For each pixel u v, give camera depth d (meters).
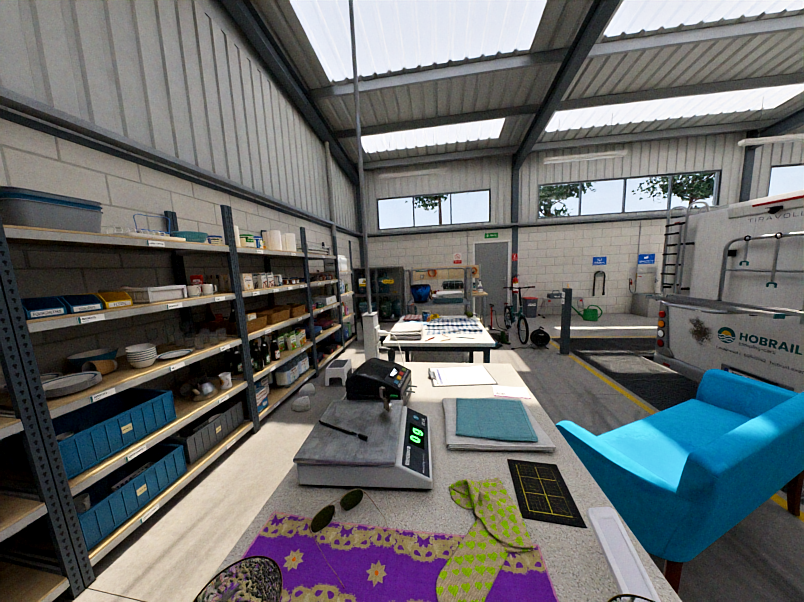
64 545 1.118
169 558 1.307
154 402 1.553
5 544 1.274
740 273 2.600
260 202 3.344
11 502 1.071
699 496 0.811
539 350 4.169
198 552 1.332
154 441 1.502
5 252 0.986
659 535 0.913
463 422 0.875
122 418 1.393
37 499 1.104
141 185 1.989
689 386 2.796
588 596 0.425
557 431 0.850
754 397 1.498
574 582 0.446
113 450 1.350
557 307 6.873
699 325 3.039
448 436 0.824
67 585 1.122
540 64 3.885
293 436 2.266
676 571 0.936
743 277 2.574
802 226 2.128
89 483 1.212
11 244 1.338
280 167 3.876
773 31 3.388
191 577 1.219
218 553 1.325
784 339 2.264
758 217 2.434
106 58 1.830
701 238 2.989
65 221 1.211
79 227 1.262
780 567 1.136
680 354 3.294
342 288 4.696
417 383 1.252
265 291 2.515
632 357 3.700
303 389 2.984
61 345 1.540
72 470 1.195
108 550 1.271
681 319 3.270
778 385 2.300
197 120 2.525
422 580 0.460
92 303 1.316
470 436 0.811
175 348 1.952
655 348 3.642
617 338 4.593
